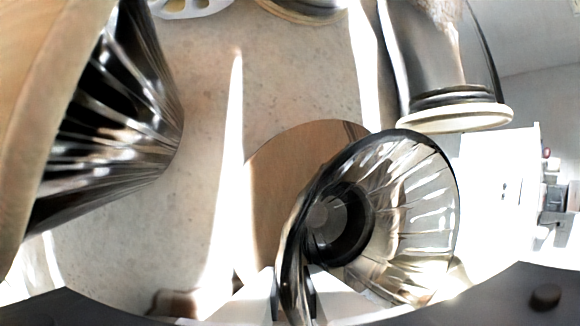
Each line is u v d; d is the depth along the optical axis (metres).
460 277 0.122
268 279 0.078
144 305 0.119
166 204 0.130
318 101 0.167
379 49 0.192
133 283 0.118
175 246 0.131
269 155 0.122
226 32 0.143
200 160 0.138
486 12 0.879
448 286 0.119
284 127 0.158
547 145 0.870
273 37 0.155
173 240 0.131
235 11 0.144
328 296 0.058
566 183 0.642
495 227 0.858
